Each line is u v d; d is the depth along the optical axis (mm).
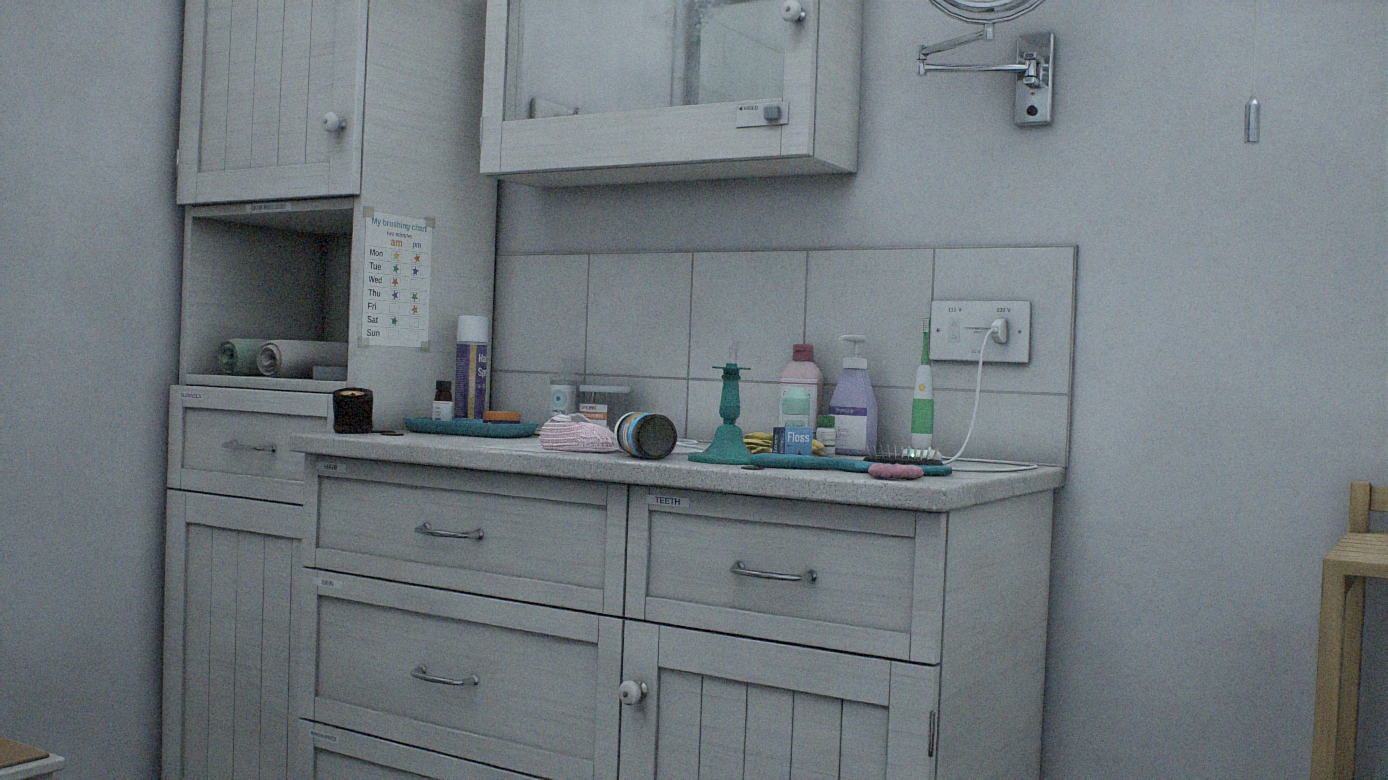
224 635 2170
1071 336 1797
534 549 1727
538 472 1682
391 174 2083
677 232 2135
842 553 1499
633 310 2168
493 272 2307
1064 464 1800
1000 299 1848
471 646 1781
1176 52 1733
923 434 1817
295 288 2449
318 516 1932
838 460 1574
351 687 1899
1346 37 1624
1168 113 1738
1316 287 1642
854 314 1964
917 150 1923
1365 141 1613
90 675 2145
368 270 2047
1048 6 1823
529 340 2280
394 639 1855
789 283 2020
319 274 2499
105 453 2157
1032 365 1824
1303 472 1649
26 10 2000
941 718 1453
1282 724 1658
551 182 2198
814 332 1998
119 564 2187
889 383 1934
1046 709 1817
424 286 2157
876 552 1477
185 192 2220
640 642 1631
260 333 2383
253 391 2126
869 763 1479
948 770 1480
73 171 2085
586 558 1683
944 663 1453
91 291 2122
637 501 1635
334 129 2002
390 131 2077
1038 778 1798
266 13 2130
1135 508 1757
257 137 2137
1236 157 1693
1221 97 1703
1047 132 1823
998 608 1610
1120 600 1766
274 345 2198
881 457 1565
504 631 1752
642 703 1629
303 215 2166
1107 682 1774
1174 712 1728
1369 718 1605
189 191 2215
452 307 2219
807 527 1522
